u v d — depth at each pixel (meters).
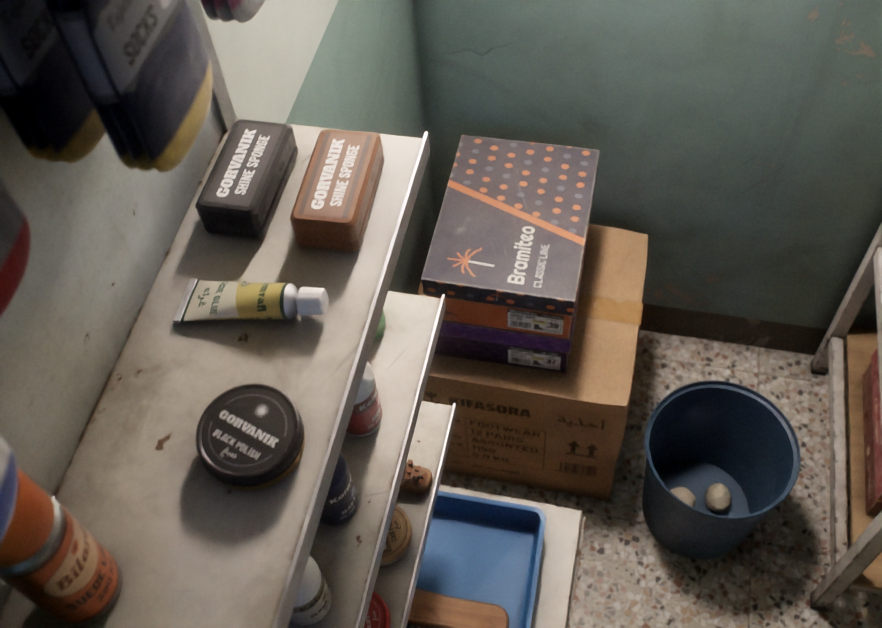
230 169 0.778
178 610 0.605
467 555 1.397
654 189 1.806
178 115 0.522
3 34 0.466
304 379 0.698
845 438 1.829
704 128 1.650
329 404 0.684
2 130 0.551
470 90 1.710
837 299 1.942
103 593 0.593
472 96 1.721
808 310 1.994
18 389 0.603
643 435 2.047
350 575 0.862
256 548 0.625
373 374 0.891
